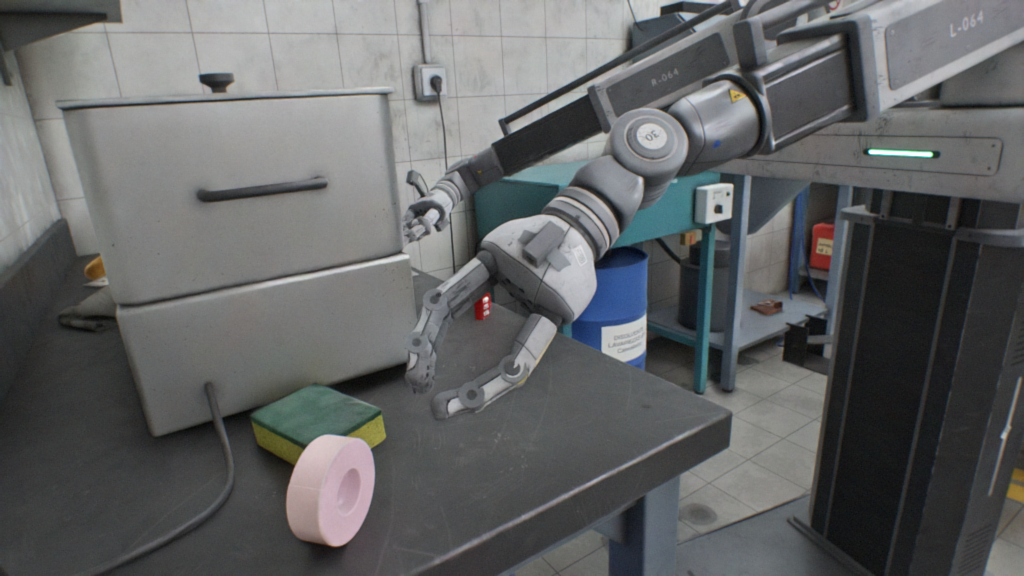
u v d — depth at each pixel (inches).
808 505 47.51
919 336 33.61
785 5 18.16
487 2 74.89
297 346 21.28
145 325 18.33
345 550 14.31
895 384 35.55
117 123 16.67
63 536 15.39
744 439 75.13
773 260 126.62
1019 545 54.05
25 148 45.74
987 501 34.62
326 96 19.80
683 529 59.90
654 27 84.16
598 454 17.65
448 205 41.40
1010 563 52.07
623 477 17.06
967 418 32.42
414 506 15.81
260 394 20.93
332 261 21.26
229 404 20.39
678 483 20.91
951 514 34.38
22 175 42.23
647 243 102.62
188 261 18.59
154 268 18.10
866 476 38.59
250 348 20.35
